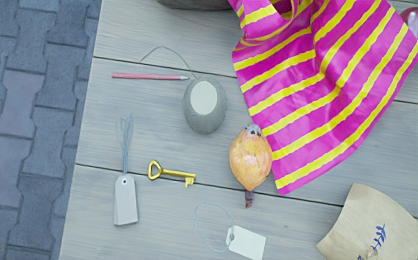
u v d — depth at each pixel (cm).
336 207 78.5
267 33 74.6
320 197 78.9
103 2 88.2
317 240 77.3
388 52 76.6
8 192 159.7
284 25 75.6
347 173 79.7
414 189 78.9
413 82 83.3
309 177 79.4
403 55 77.2
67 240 78.1
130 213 77.8
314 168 79.3
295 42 83.4
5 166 161.9
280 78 81.6
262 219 78.2
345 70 77.3
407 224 73.5
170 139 81.8
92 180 80.3
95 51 85.9
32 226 156.9
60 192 159.5
